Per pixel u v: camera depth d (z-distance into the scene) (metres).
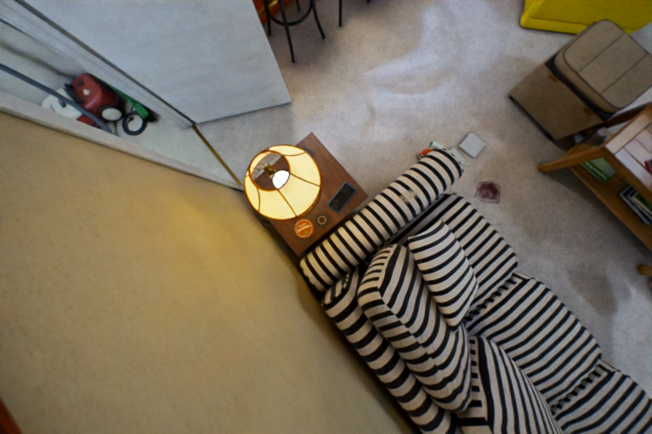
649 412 1.041
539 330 1.080
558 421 1.070
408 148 1.655
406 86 1.693
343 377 0.757
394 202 1.023
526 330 1.081
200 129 1.736
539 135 1.621
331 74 1.726
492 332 1.109
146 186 0.592
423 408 0.796
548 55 1.665
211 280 0.543
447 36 1.711
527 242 1.566
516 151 1.619
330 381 0.670
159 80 1.244
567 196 1.579
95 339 0.280
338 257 1.011
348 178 1.064
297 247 1.048
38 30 0.876
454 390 0.743
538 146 1.615
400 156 1.652
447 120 1.659
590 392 1.063
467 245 1.126
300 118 1.709
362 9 1.758
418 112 1.673
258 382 0.444
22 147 0.379
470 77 1.677
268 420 0.402
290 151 0.697
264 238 1.091
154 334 0.343
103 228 0.398
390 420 0.827
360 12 1.757
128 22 0.919
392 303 0.752
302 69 1.740
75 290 0.298
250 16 1.001
